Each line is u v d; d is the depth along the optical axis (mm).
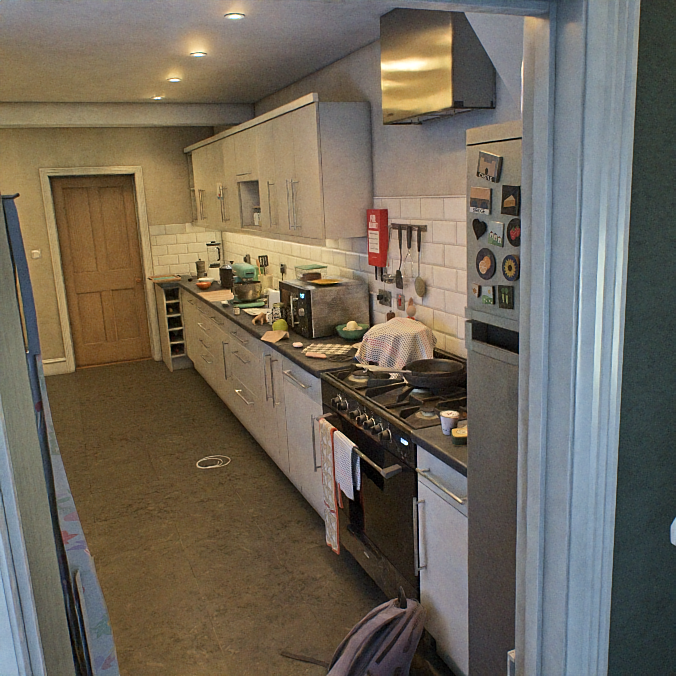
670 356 1018
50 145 6461
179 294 6520
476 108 2571
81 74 3963
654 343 1000
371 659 2162
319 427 2974
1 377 776
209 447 4664
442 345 3197
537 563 1058
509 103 2523
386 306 3709
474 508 1817
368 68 3561
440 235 3087
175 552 3302
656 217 954
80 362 7126
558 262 942
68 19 2765
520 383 1059
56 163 6511
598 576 1020
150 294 7084
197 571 3125
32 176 6450
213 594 2939
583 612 1032
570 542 1004
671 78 918
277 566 3136
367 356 2973
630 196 901
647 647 1127
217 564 3177
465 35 2494
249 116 5574
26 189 6451
